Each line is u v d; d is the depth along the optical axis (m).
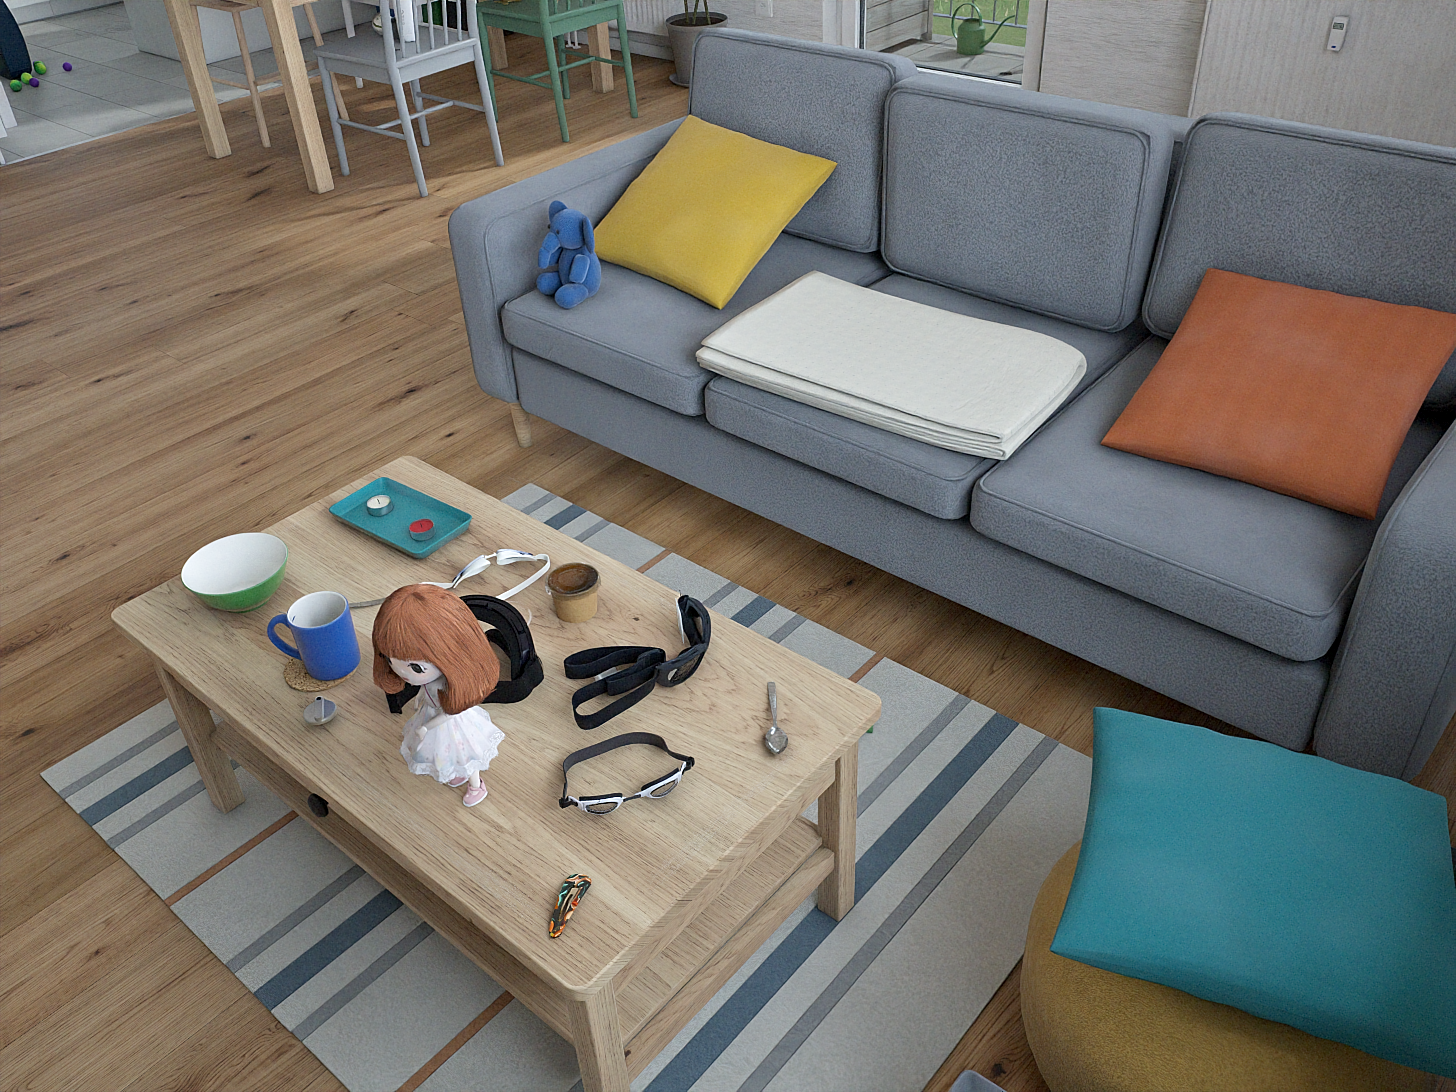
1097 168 2.146
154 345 3.461
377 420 3.053
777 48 2.597
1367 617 1.614
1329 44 3.706
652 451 2.503
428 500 1.955
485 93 4.420
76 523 2.739
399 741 1.540
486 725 1.411
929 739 2.070
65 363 3.394
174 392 3.225
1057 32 4.401
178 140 5.013
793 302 2.368
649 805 1.435
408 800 1.459
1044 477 1.940
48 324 3.610
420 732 1.366
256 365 3.330
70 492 2.846
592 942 1.285
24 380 3.322
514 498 2.728
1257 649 1.777
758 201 2.502
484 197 2.596
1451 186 1.865
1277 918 1.231
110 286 3.818
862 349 2.213
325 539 1.908
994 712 2.115
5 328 3.601
